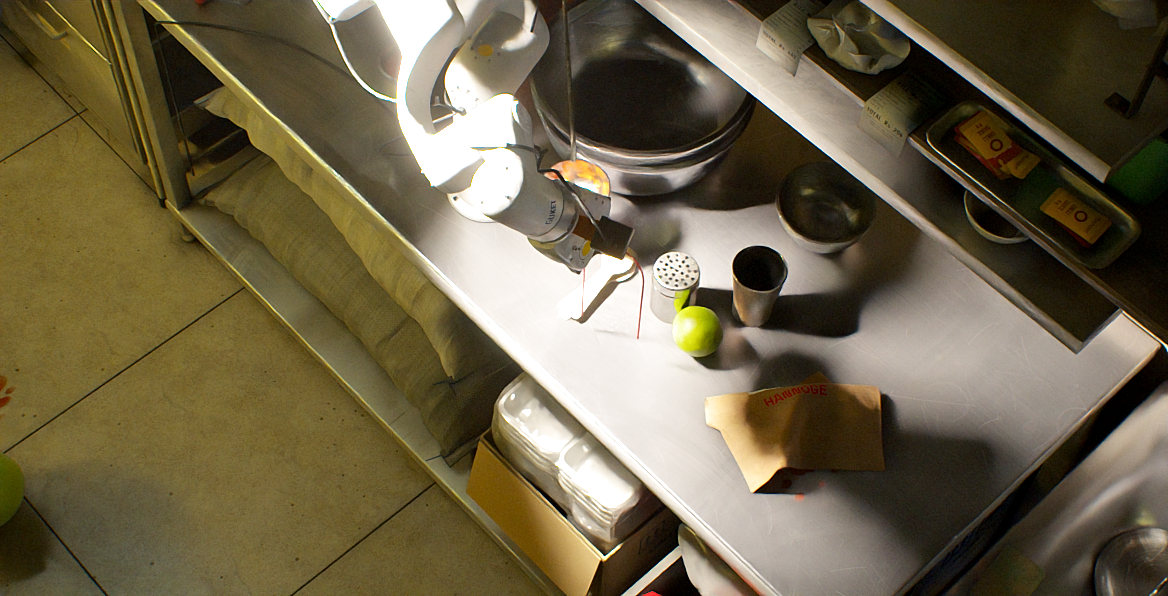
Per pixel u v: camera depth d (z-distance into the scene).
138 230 3.591
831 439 2.387
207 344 3.447
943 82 2.138
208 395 3.385
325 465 3.310
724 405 2.413
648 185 2.539
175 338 3.452
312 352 3.312
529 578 3.199
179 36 2.795
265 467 3.304
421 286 2.955
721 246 2.580
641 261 2.560
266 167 3.376
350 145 2.658
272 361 3.431
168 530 3.226
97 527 3.224
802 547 2.317
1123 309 1.980
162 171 3.382
